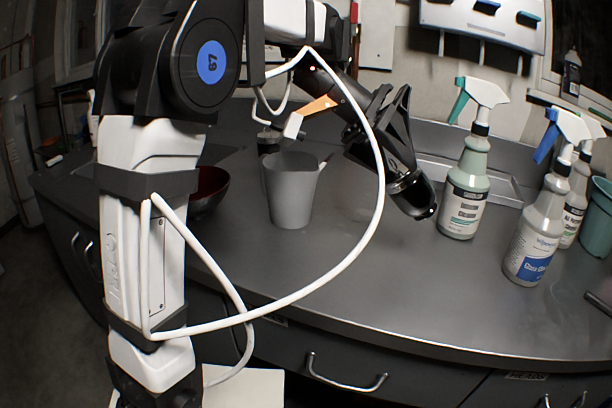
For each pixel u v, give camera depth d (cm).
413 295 43.2
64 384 88.4
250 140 100.7
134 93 15.0
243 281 45.3
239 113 106.0
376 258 50.7
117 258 16.2
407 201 42.1
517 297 40.9
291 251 51.9
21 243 173.4
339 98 39.8
